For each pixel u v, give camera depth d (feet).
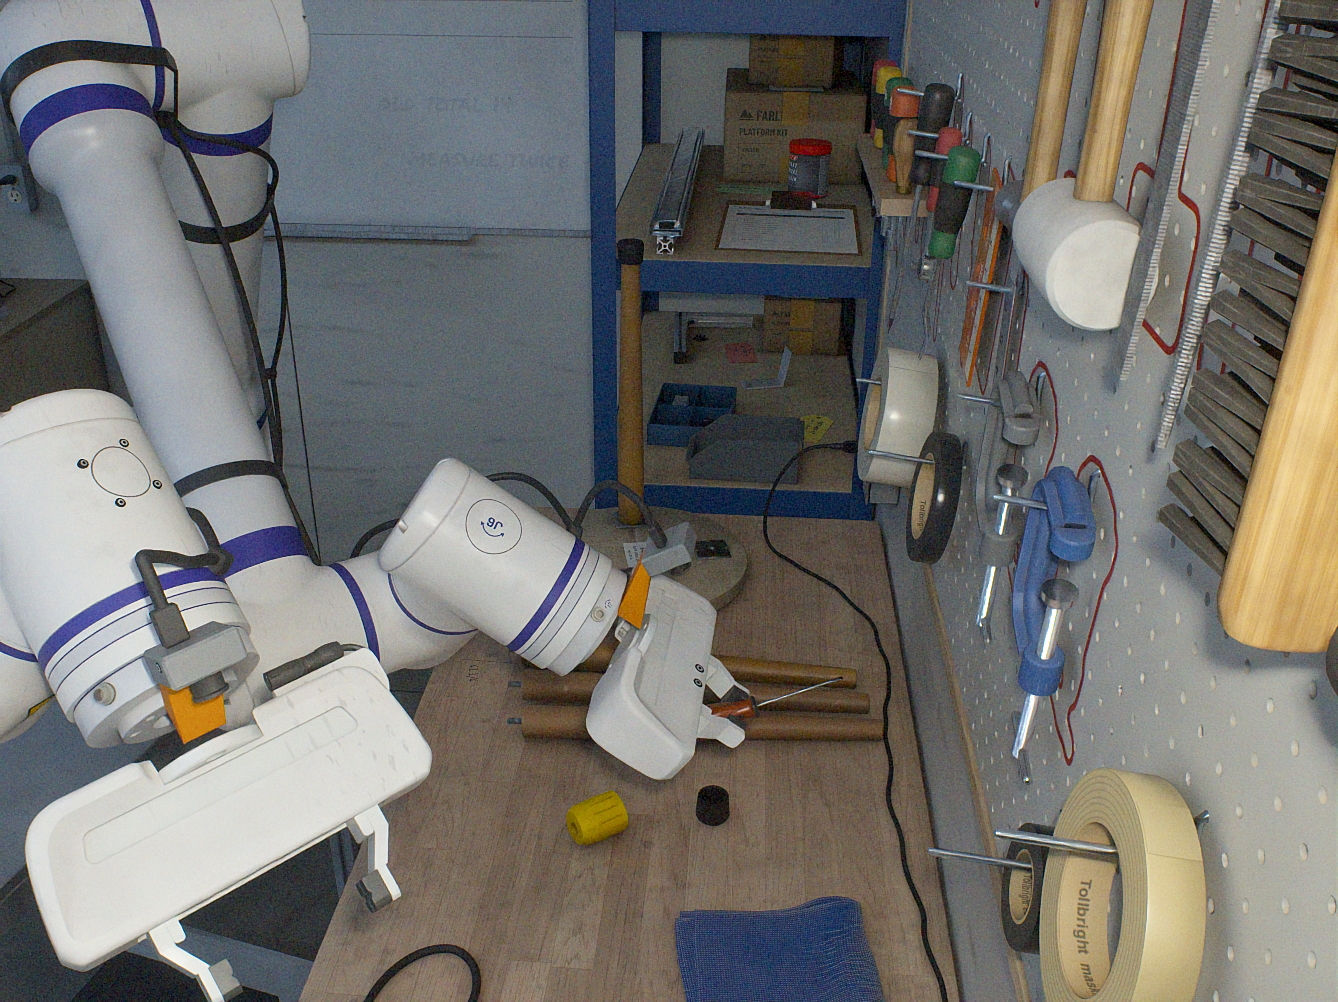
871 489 5.770
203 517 2.176
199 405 3.205
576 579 3.029
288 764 2.066
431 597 3.051
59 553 1.983
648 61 8.605
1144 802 1.688
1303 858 1.401
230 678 2.086
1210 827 1.676
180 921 7.785
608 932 3.912
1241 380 1.293
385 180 9.251
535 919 3.957
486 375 9.946
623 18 5.696
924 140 4.010
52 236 9.676
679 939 3.862
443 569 2.964
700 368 8.331
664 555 2.988
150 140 3.449
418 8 8.680
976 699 3.341
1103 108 1.890
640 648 3.108
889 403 4.004
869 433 4.340
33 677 2.229
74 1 3.411
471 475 3.043
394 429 10.220
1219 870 1.636
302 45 3.772
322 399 10.145
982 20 3.638
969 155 3.461
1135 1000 1.586
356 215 9.388
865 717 4.926
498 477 3.378
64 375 9.514
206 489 3.153
